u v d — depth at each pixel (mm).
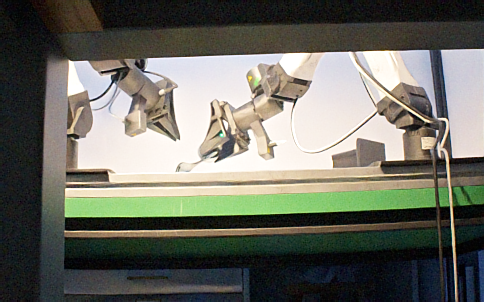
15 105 372
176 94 2201
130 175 1156
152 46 409
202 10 384
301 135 2144
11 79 377
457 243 1877
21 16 386
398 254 1995
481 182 1118
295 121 2157
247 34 392
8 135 368
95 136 2179
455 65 2023
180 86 2208
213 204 1123
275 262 2006
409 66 2185
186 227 1132
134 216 1125
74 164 1237
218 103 1631
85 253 1852
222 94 2193
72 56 423
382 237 1569
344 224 1119
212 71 2215
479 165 1126
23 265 349
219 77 2209
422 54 2193
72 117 1251
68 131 1236
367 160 1777
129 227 1137
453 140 2059
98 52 417
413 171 1131
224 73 2211
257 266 2004
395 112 1229
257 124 1601
